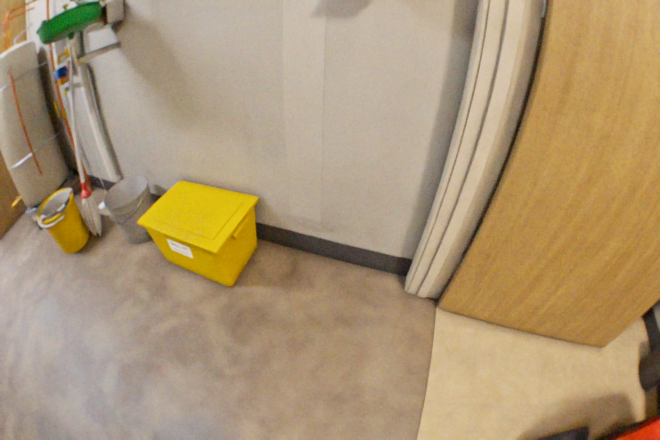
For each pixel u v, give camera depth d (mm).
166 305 877
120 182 1056
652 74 190
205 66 703
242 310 905
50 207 873
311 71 650
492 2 348
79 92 902
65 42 675
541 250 609
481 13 385
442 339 844
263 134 822
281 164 880
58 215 825
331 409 668
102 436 428
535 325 783
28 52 569
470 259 736
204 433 559
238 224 888
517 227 607
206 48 660
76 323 716
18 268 805
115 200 1044
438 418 632
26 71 621
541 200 533
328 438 597
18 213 1107
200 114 831
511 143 540
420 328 880
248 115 790
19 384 366
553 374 674
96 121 951
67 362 576
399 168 769
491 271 729
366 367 775
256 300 941
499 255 683
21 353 480
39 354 533
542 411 575
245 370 741
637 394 431
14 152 758
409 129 683
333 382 735
